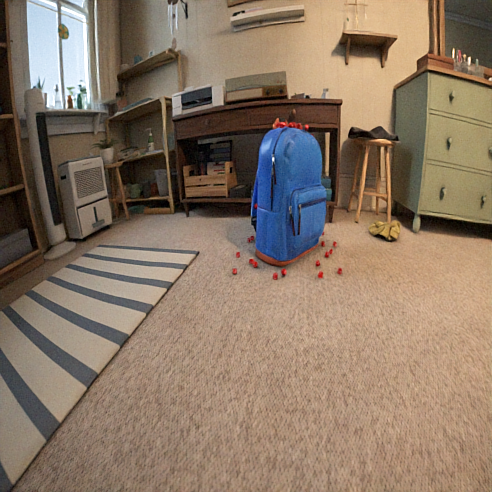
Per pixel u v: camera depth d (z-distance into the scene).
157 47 1.568
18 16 0.691
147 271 0.836
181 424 0.331
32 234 0.953
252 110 1.165
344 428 0.296
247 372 0.428
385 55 1.086
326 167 1.509
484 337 0.347
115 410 0.340
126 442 0.291
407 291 0.590
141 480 0.243
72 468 0.231
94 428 0.301
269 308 0.609
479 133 0.695
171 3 1.173
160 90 1.703
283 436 0.305
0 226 0.845
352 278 0.701
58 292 0.709
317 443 0.285
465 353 0.335
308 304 0.607
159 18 1.465
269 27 1.284
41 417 0.281
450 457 0.193
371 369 0.384
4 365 0.365
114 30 1.413
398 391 0.324
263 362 0.447
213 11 1.343
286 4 1.184
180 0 1.283
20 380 0.341
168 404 0.364
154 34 1.530
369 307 0.557
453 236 0.963
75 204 1.183
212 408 0.360
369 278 0.688
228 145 1.517
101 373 0.413
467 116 0.702
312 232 0.811
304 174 0.751
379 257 0.818
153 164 1.975
